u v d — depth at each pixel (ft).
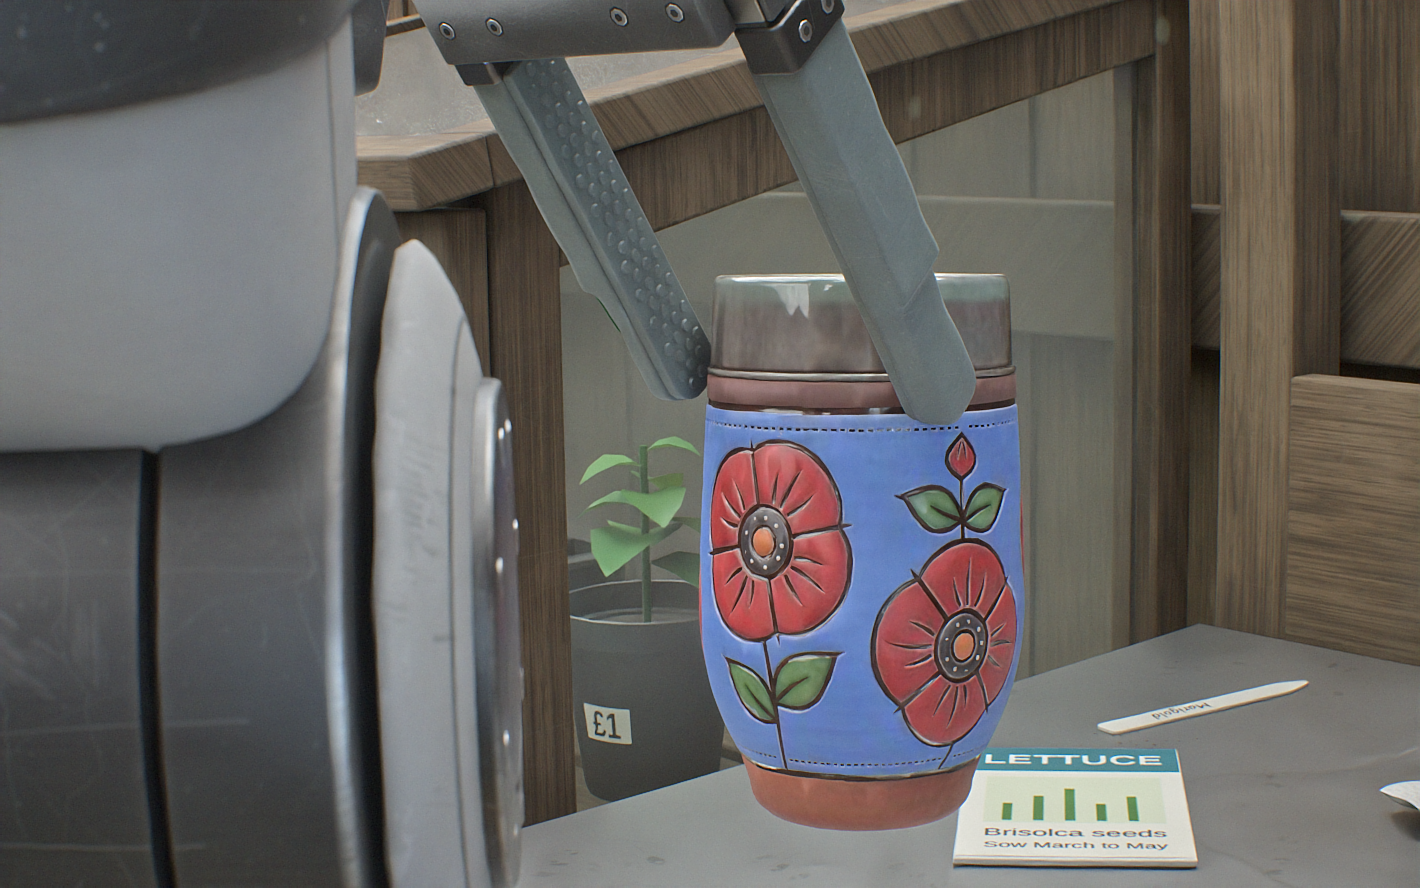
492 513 0.594
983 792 2.466
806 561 1.590
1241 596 3.239
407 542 0.548
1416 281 3.164
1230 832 2.327
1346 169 3.416
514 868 0.631
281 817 0.523
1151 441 3.409
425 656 0.549
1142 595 3.456
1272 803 2.419
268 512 0.526
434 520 0.562
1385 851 2.235
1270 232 3.126
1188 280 3.420
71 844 0.521
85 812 0.519
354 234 0.588
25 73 0.436
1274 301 3.134
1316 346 3.163
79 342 0.490
